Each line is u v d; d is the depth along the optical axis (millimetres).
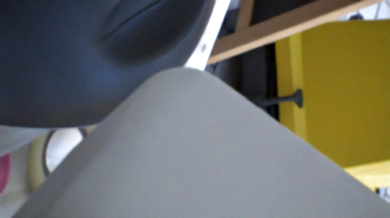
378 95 1665
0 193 488
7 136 300
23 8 246
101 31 266
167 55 283
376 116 1665
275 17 1560
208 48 638
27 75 252
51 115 262
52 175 87
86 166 67
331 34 1721
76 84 262
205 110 79
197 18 293
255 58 1785
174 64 287
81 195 60
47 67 255
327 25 1726
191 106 78
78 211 58
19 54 249
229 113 82
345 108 1698
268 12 1592
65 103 262
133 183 62
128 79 273
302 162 84
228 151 75
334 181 86
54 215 59
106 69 267
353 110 1690
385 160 1652
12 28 246
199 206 65
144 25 283
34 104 257
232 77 1847
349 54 1699
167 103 77
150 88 82
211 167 71
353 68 1694
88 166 66
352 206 84
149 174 64
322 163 88
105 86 268
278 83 1754
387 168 1777
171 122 73
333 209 81
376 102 1666
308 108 1739
